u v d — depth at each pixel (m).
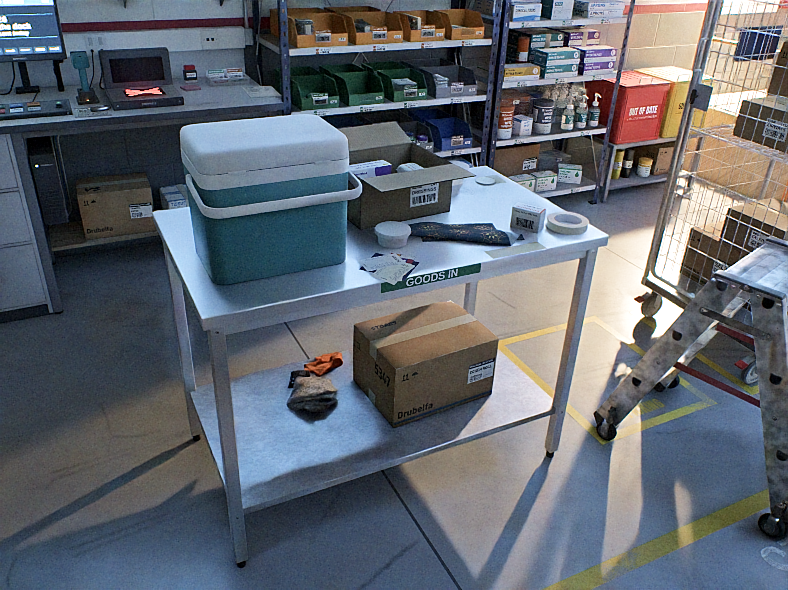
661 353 2.312
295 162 1.618
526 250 1.925
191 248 1.868
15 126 2.734
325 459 2.106
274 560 2.046
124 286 3.450
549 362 2.991
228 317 1.587
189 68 3.414
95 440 2.471
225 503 2.233
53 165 2.957
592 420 2.659
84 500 2.225
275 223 1.670
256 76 3.704
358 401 2.356
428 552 2.090
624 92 4.310
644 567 2.068
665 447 2.538
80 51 3.038
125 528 2.132
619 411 2.518
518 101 4.206
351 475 2.059
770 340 2.023
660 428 2.631
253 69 3.700
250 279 1.714
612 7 3.990
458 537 2.144
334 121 3.991
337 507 2.234
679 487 2.362
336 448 2.150
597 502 2.290
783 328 1.988
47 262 3.073
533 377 2.890
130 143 3.594
